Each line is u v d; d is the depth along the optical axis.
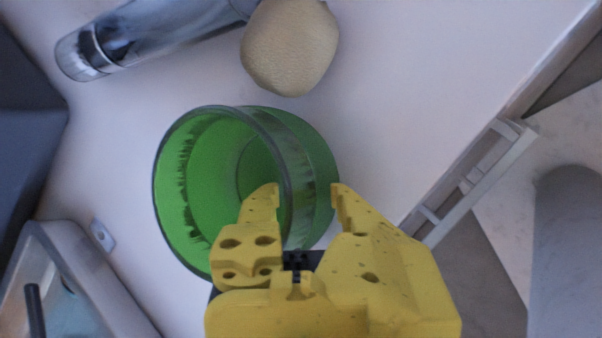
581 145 0.922
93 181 0.328
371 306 0.099
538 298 0.338
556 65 0.587
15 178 0.314
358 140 0.215
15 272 0.335
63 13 0.328
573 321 0.246
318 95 0.224
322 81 0.222
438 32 0.191
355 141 0.216
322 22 0.186
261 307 0.100
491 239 1.033
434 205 0.801
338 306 0.100
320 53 0.191
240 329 0.103
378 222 0.154
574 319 0.248
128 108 0.300
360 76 0.211
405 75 0.200
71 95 0.332
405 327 0.102
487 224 1.034
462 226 1.076
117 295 0.303
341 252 0.115
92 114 0.321
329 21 0.191
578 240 0.381
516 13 0.175
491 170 0.312
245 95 0.248
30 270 0.345
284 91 0.196
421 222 0.905
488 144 0.707
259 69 0.188
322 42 0.189
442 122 0.194
